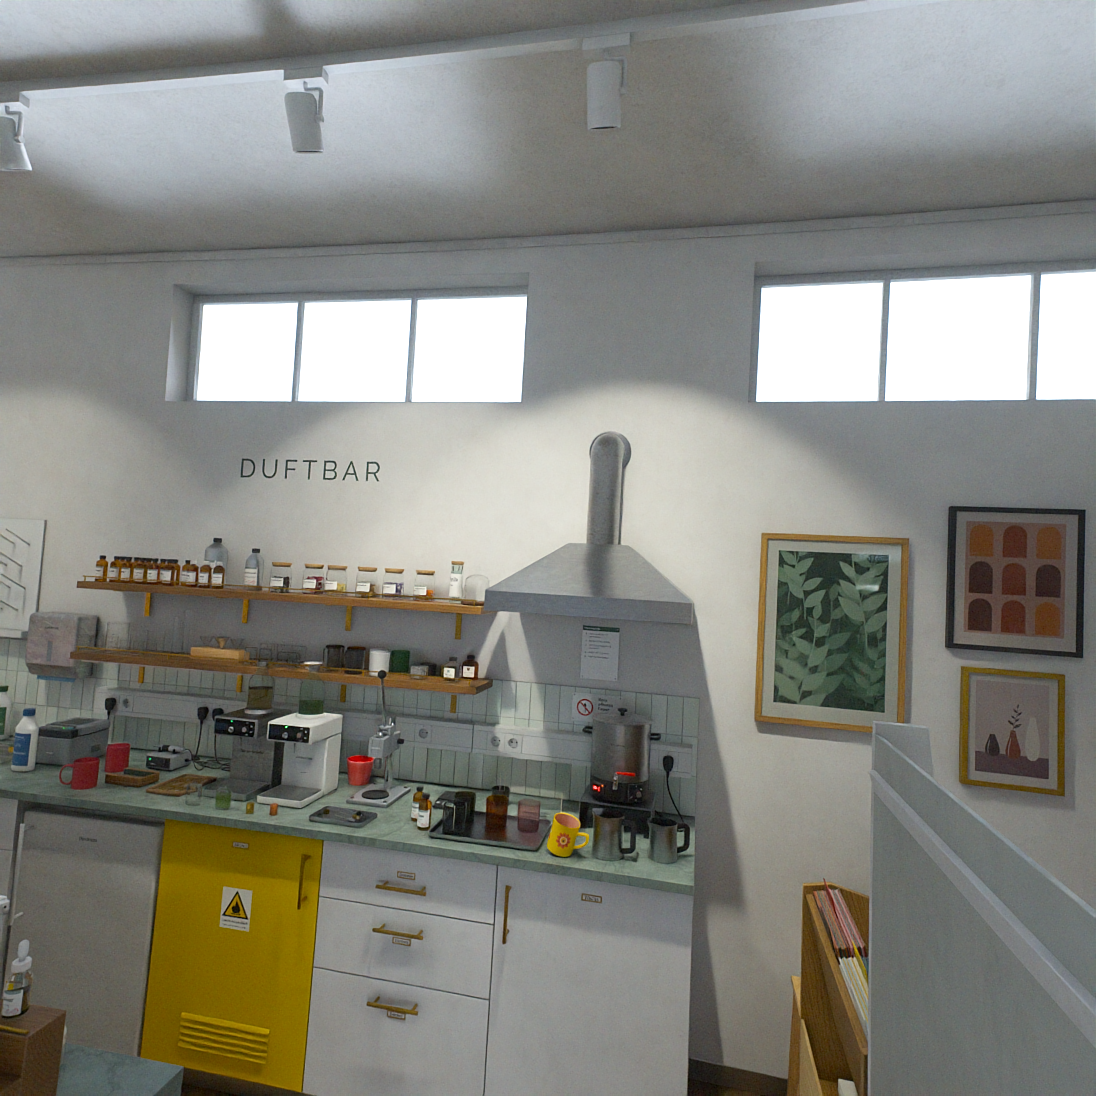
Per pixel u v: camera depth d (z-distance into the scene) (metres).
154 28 1.963
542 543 2.878
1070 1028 0.619
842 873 2.566
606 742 2.471
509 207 2.748
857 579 2.592
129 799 2.551
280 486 3.153
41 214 3.076
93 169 2.688
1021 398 2.676
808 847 2.595
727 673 2.691
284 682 3.078
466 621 2.928
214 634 3.179
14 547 3.419
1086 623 2.451
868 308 2.811
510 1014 2.195
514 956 2.203
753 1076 2.589
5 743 3.217
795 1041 2.413
